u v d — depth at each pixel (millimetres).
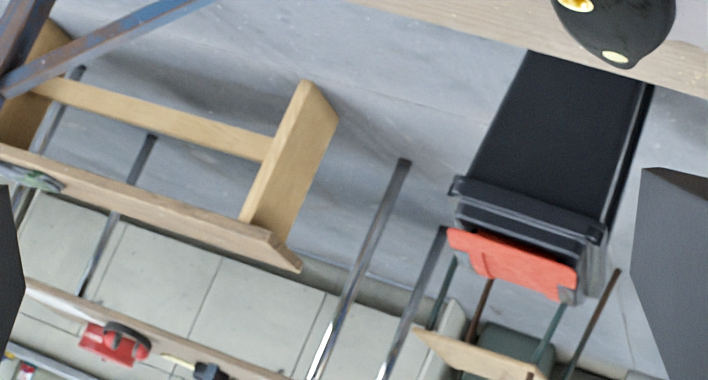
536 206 2151
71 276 5817
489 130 2230
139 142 4851
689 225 89
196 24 3266
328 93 3403
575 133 2206
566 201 2164
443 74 2942
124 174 5579
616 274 3938
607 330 4829
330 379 5392
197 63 3590
